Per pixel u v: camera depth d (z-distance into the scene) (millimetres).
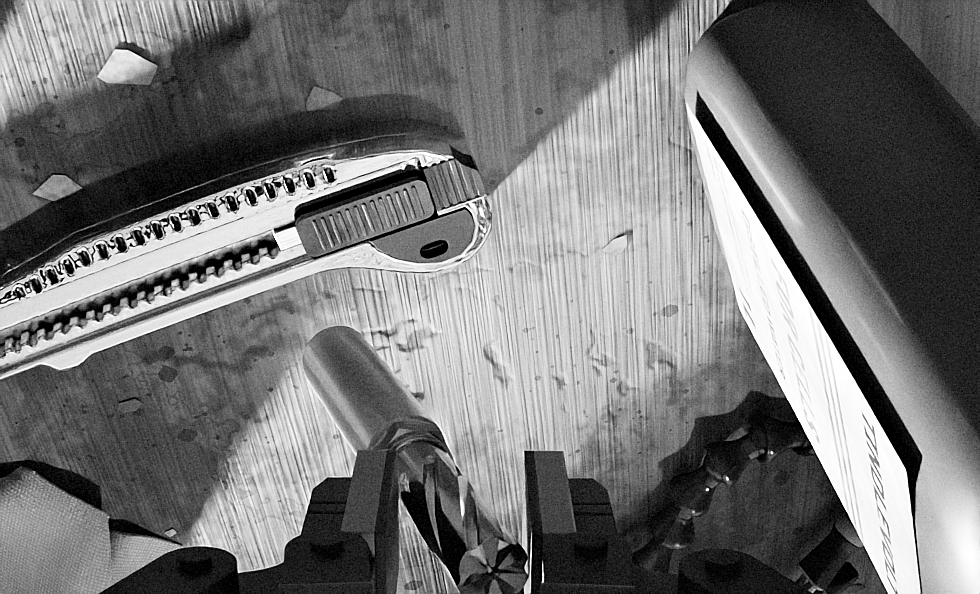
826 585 527
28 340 375
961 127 312
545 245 413
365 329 418
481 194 376
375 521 210
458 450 461
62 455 422
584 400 460
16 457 418
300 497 459
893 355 279
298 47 351
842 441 331
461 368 438
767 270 345
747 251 365
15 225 364
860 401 290
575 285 426
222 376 417
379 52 358
